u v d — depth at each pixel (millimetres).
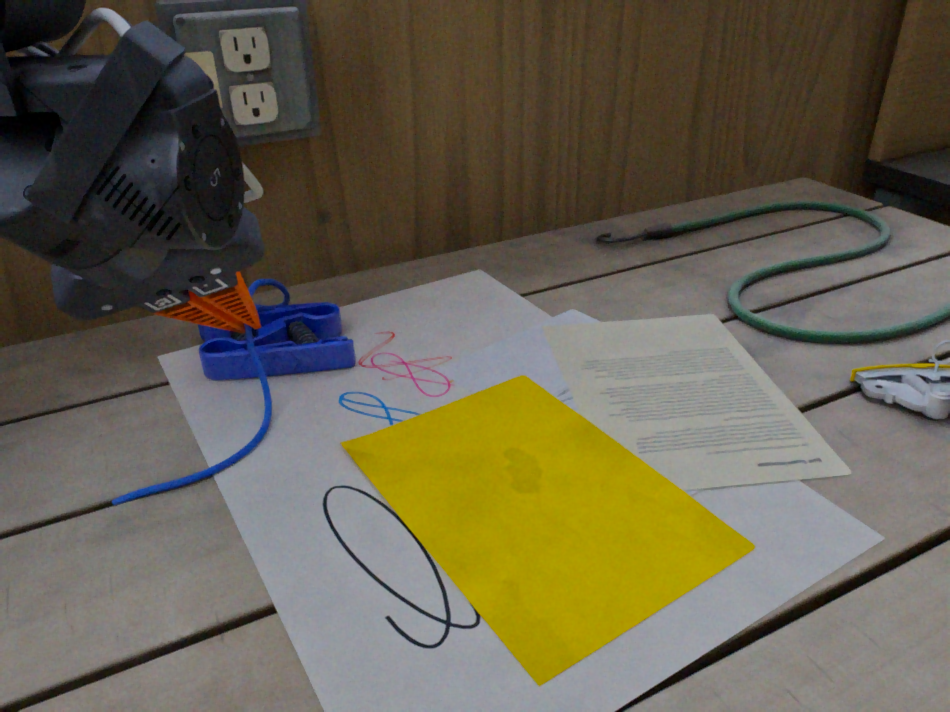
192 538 412
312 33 633
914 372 529
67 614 369
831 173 1017
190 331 616
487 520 419
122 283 369
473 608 368
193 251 382
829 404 513
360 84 671
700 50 824
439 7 672
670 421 496
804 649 345
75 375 560
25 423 508
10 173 298
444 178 752
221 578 387
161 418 511
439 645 349
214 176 306
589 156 821
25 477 459
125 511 432
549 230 842
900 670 335
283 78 577
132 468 465
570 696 326
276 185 678
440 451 473
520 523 417
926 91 963
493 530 413
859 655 342
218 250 390
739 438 479
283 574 388
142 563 397
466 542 405
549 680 333
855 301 644
